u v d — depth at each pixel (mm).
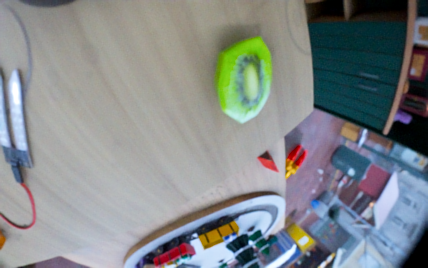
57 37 55
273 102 118
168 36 75
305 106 139
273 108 120
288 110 129
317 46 994
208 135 105
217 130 106
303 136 1785
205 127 102
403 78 482
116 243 255
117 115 79
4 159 57
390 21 439
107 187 91
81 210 90
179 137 98
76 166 79
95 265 266
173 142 97
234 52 79
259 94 96
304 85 127
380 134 750
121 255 278
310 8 993
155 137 92
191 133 100
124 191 97
